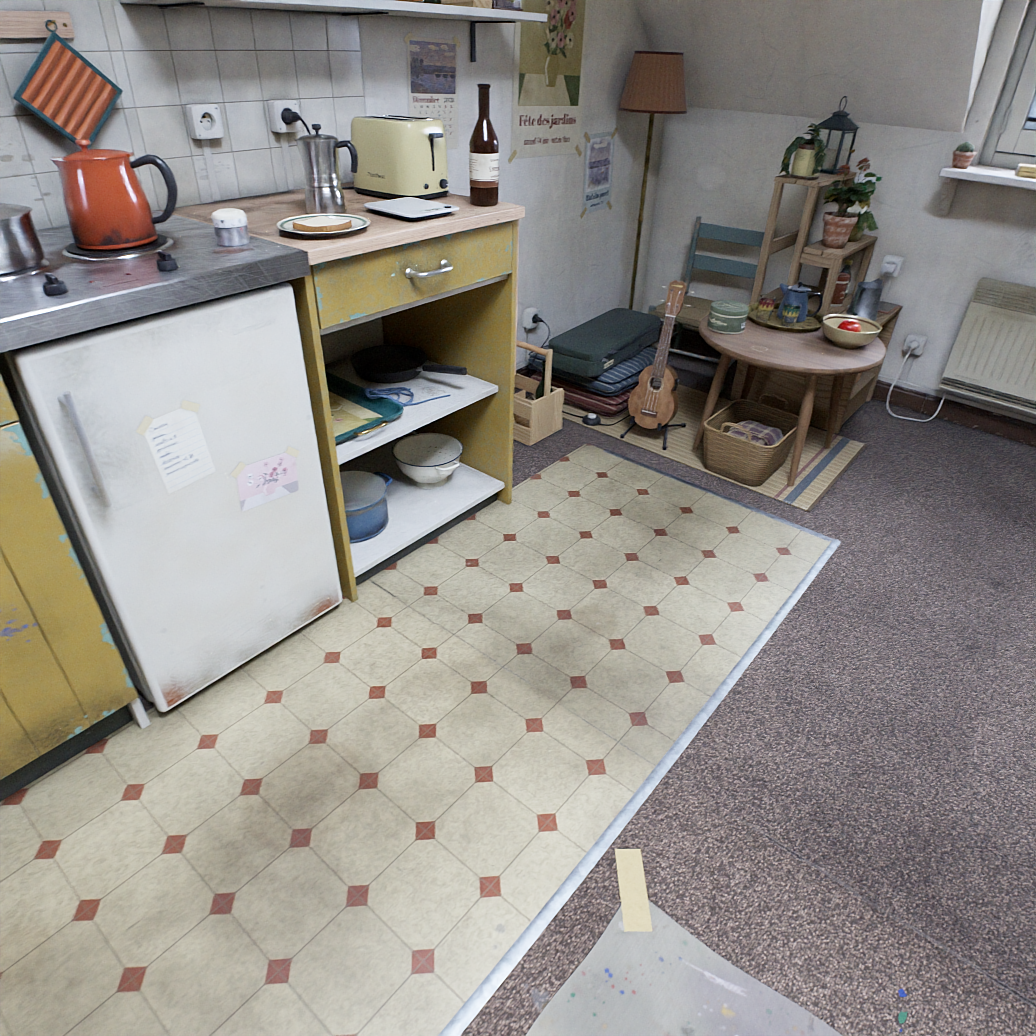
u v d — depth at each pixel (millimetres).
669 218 3239
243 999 1042
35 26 1263
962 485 2391
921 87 2309
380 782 1371
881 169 2596
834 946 1128
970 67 2154
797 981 1083
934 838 1291
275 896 1177
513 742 1459
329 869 1220
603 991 1067
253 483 1411
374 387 1980
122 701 1371
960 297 2611
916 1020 1035
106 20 1357
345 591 1812
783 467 2451
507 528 2106
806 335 2301
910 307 2741
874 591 1900
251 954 1097
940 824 1316
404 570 1927
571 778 1390
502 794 1356
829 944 1131
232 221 1278
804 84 2549
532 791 1363
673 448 2546
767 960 1109
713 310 2279
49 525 1129
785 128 2749
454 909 1169
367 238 1376
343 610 1785
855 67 2374
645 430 2661
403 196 1696
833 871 1237
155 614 1348
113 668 1326
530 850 1261
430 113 2074
